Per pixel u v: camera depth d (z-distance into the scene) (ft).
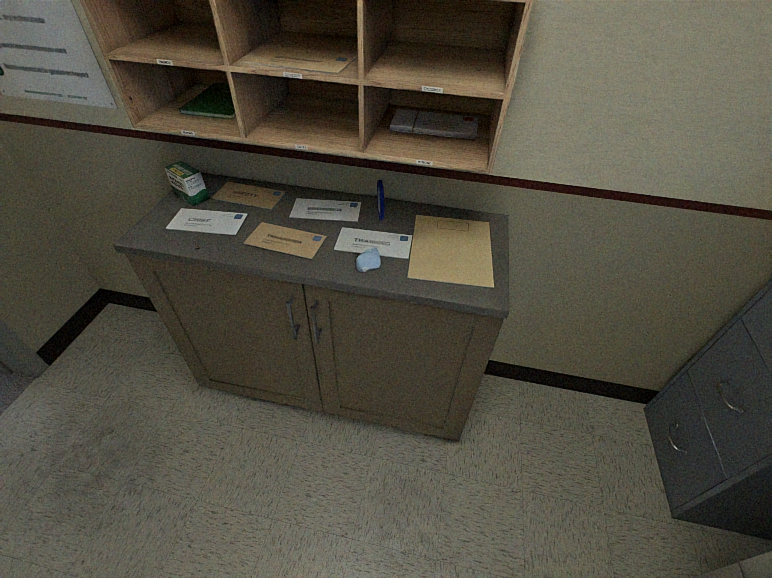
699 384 4.950
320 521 4.917
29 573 4.486
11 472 5.225
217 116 3.501
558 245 4.538
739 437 4.213
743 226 3.951
